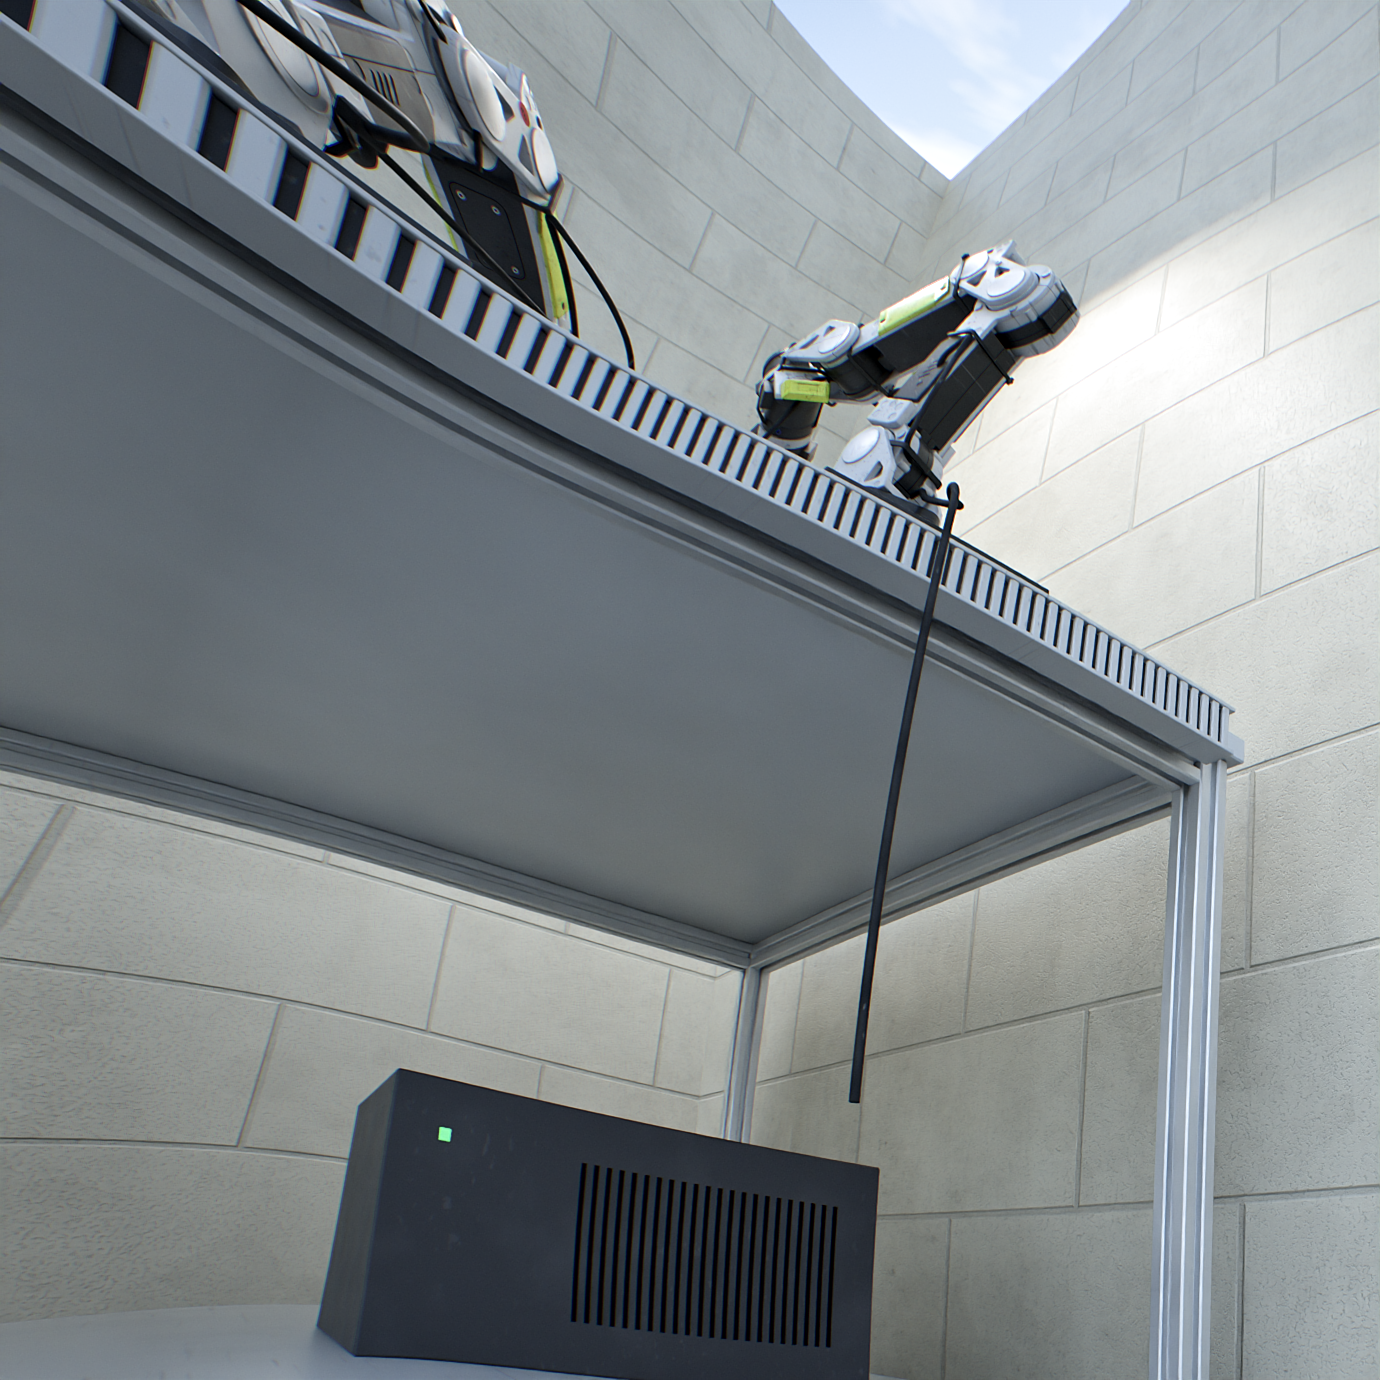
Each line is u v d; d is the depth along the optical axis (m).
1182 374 1.318
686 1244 0.705
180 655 0.689
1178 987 0.887
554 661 0.729
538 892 1.161
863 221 2.090
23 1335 0.650
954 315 0.841
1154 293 1.436
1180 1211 0.825
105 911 1.030
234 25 0.472
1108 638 0.794
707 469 0.527
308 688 0.726
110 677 0.724
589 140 1.593
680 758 0.906
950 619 0.699
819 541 0.605
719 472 0.533
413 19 0.587
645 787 0.955
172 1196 1.032
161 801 0.855
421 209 1.381
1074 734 0.837
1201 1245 0.833
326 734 0.794
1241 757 0.948
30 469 0.545
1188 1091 0.848
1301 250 1.245
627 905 1.256
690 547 0.580
